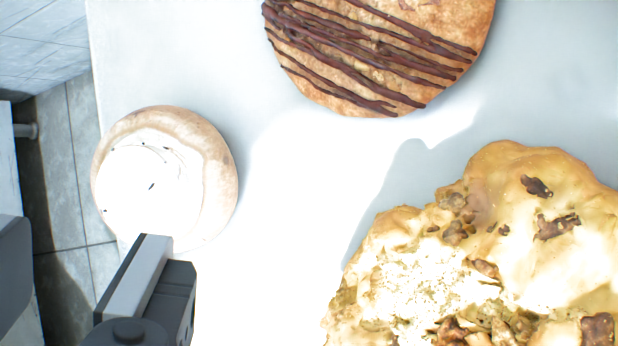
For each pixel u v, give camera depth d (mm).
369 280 157
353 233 192
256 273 211
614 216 126
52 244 1363
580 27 158
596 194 132
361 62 176
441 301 145
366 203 190
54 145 1352
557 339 127
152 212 186
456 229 147
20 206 1249
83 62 1225
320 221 198
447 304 145
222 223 203
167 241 128
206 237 203
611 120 154
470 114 174
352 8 177
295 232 203
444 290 146
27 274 135
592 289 131
